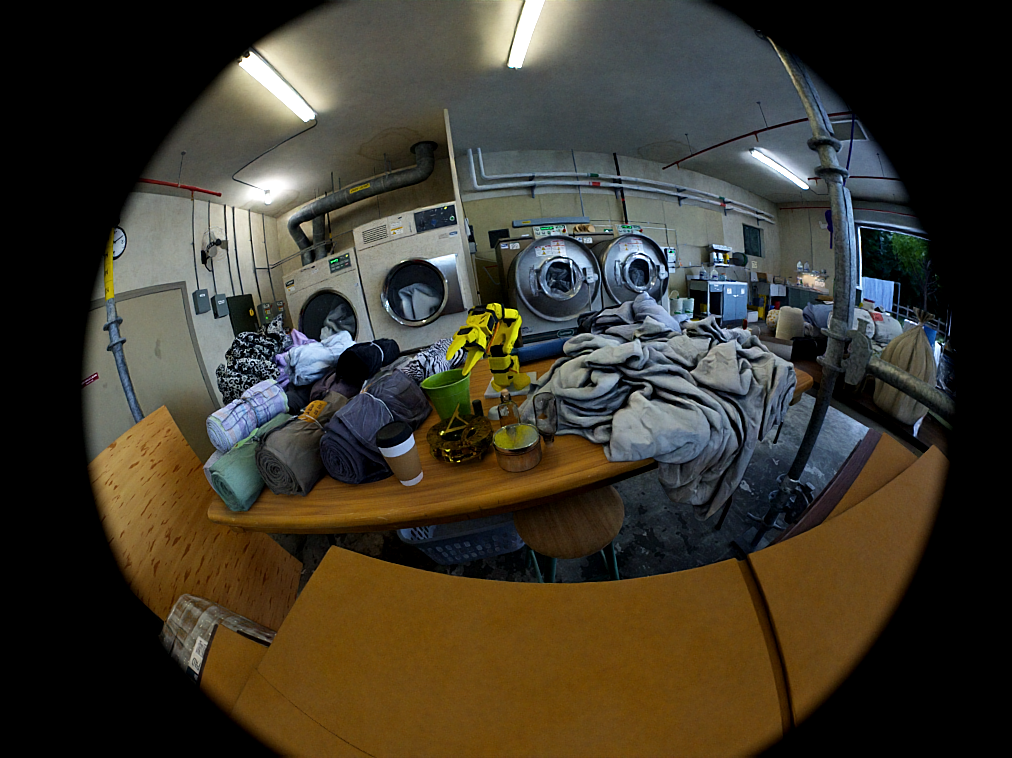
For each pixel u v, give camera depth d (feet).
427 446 1.760
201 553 1.268
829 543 0.266
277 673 0.182
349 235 10.238
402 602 0.428
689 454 1.235
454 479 1.409
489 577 3.057
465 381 1.861
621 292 8.210
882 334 1.064
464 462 1.545
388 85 3.631
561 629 0.359
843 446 2.991
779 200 11.640
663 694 0.194
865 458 0.422
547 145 9.676
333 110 3.721
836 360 1.253
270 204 7.051
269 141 3.386
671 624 0.311
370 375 2.478
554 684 0.260
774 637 0.193
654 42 2.154
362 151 6.785
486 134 8.073
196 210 3.271
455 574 3.129
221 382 2.353
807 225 10.451
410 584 0.473
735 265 14.304
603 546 1.757
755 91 2.418
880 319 1.052
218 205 4.356
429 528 3.831
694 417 1.238
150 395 2.555
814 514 0.404
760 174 8.681
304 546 3.442
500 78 4.443
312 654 0.263
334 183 8.372
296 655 0.246
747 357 1.445
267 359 3.270
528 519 2.093
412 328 7.808
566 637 0.342
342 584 0.454
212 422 1.166
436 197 10.440
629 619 0.348
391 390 1.886
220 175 3.085
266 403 1.747
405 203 10.251
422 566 3.264
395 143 7.091
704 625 0.283
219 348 5.834
